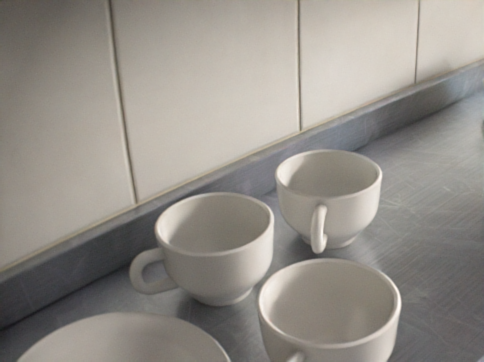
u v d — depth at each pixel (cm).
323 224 50.3
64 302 49.1
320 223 49.9
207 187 57.9
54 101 44.5
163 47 50.4
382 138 75.7
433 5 76.8
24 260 47.2
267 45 59.1
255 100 60.6
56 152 46.2
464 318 48.6
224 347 45.5
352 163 58.6
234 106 58.8
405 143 74.7
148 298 50.0
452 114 82.5
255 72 59.2
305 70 64.2
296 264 43.8
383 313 43.5
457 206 62.7
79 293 50.2
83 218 50.3
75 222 49.8
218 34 54.2
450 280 52.6
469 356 45.0
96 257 51.0
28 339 45.1
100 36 45.5
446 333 47.1
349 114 71.4
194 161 57.5
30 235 46.8
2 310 45.3
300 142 65.5
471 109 84.2
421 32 77.0
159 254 45.8
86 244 49.7
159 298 50.0
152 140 53.1
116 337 38.7
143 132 52.0
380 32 71.0
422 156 71.9
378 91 74.7
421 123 79.7
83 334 38.2
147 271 53.0
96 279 51.8
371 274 43.5
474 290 51.5
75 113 46.3
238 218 52.6
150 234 54.7
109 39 46.2
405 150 73.1
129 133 51.0
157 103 52.1
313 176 59.5
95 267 51.2
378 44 71.5
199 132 56.8
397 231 58.8
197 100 55.2
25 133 43.6
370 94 73.8
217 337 46.4
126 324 39.1
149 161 53.6
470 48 87.1
